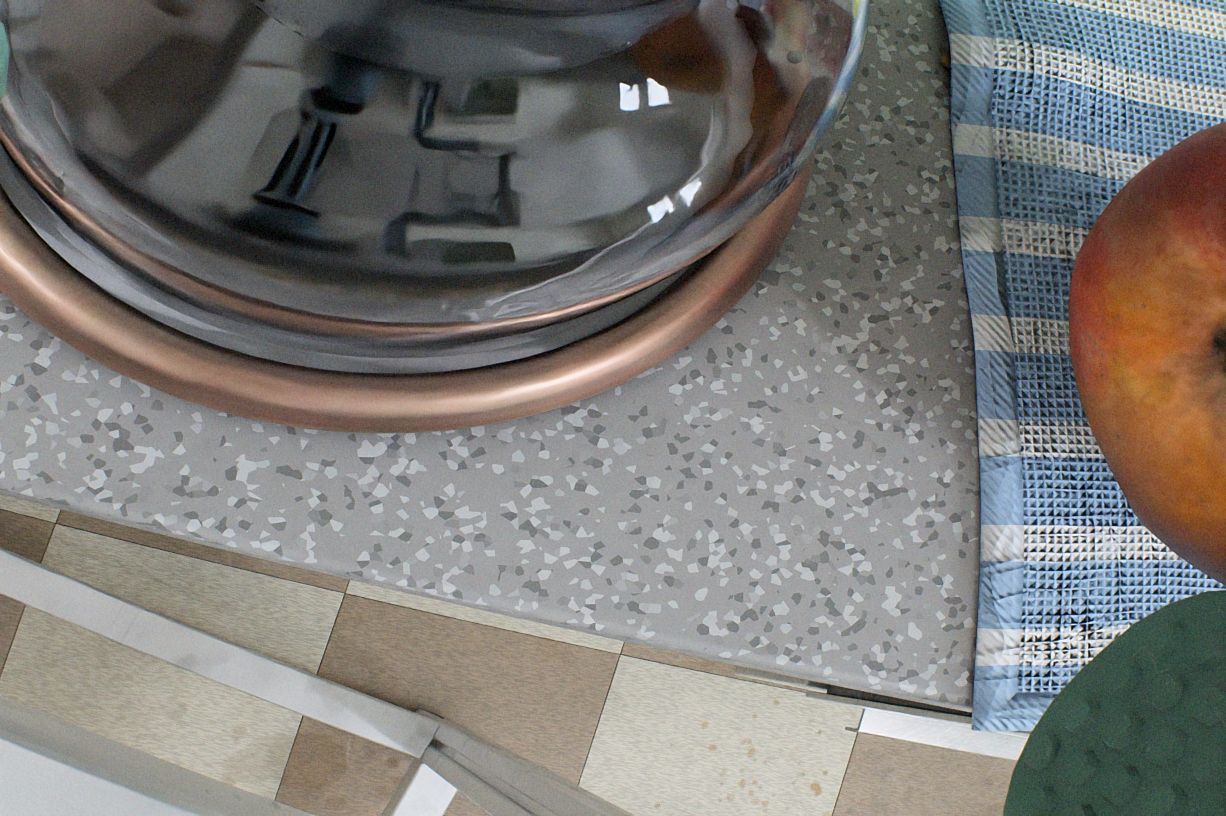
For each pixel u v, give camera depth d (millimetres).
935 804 1264
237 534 241
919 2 306
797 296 283
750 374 276
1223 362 224
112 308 229
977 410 291
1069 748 84
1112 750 80
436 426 248
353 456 250
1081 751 82
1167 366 233
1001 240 299
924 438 286
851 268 288
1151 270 233
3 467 230
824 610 273
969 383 292
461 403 245
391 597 1144
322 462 248
